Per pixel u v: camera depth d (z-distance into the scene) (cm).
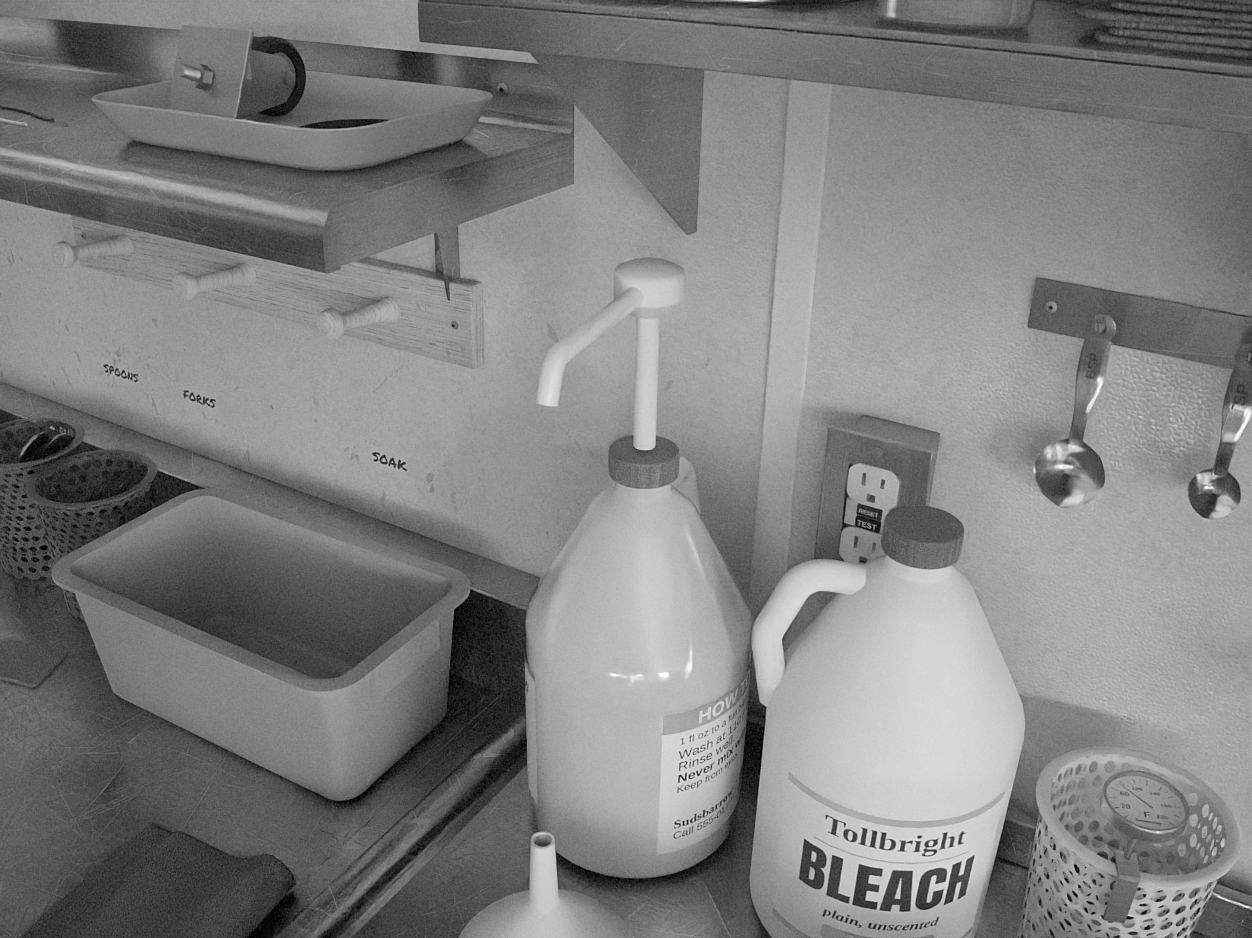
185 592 105.6
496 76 82.3
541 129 81.6
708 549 73.9
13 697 98.5
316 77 85.4
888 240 71.9
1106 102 42.5
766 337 79.2
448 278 89.9
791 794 68.3
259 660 83.1
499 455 96.7
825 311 76.1
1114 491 70.4
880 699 63.9
